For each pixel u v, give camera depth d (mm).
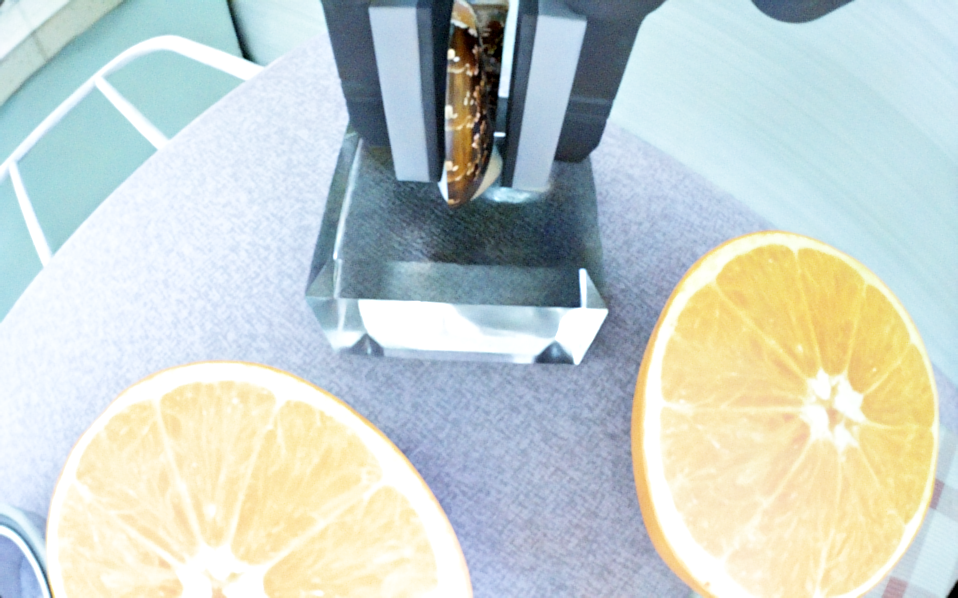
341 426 68
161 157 134
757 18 131
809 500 61
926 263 136
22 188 157
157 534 57
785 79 140
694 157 197
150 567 54
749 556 58
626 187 129
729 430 68
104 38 256
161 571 54
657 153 138
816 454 64
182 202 125
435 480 94
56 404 95
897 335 73
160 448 64
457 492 93
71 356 102
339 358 105
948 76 87
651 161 134
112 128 311
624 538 88
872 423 66
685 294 78
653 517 63
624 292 114
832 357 72
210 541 58
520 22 53
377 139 76
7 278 277
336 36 56
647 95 190
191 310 109
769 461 65
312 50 158
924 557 75
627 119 207
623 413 101
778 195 177
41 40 202
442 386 103
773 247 83
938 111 98
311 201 125
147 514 58
